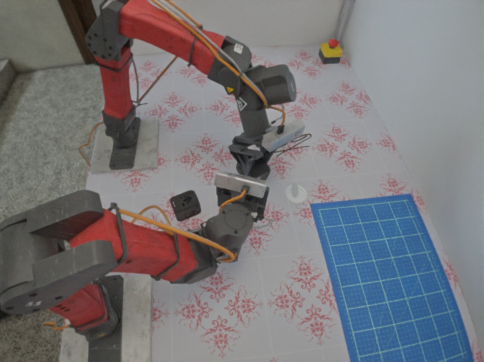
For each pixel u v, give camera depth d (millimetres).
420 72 712
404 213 733
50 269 251
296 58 1111
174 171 819
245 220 441
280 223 726
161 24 471
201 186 790
